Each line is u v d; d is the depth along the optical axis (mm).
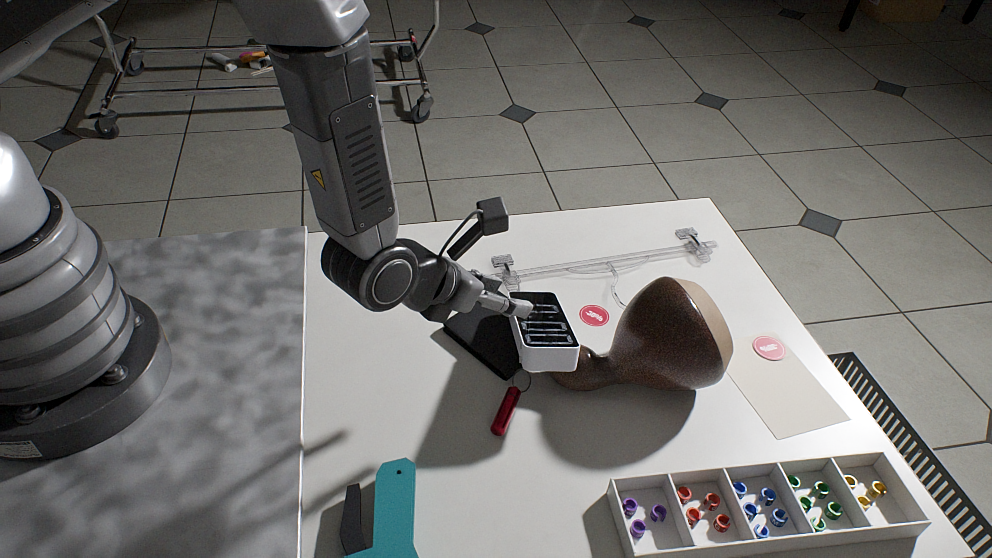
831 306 1843
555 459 720
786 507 684
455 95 2645
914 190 2276
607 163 2328
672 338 714
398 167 2258
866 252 2022
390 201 488
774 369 826
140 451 691
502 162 2307
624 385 798
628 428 753
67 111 2427
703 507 683
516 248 977
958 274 1964
